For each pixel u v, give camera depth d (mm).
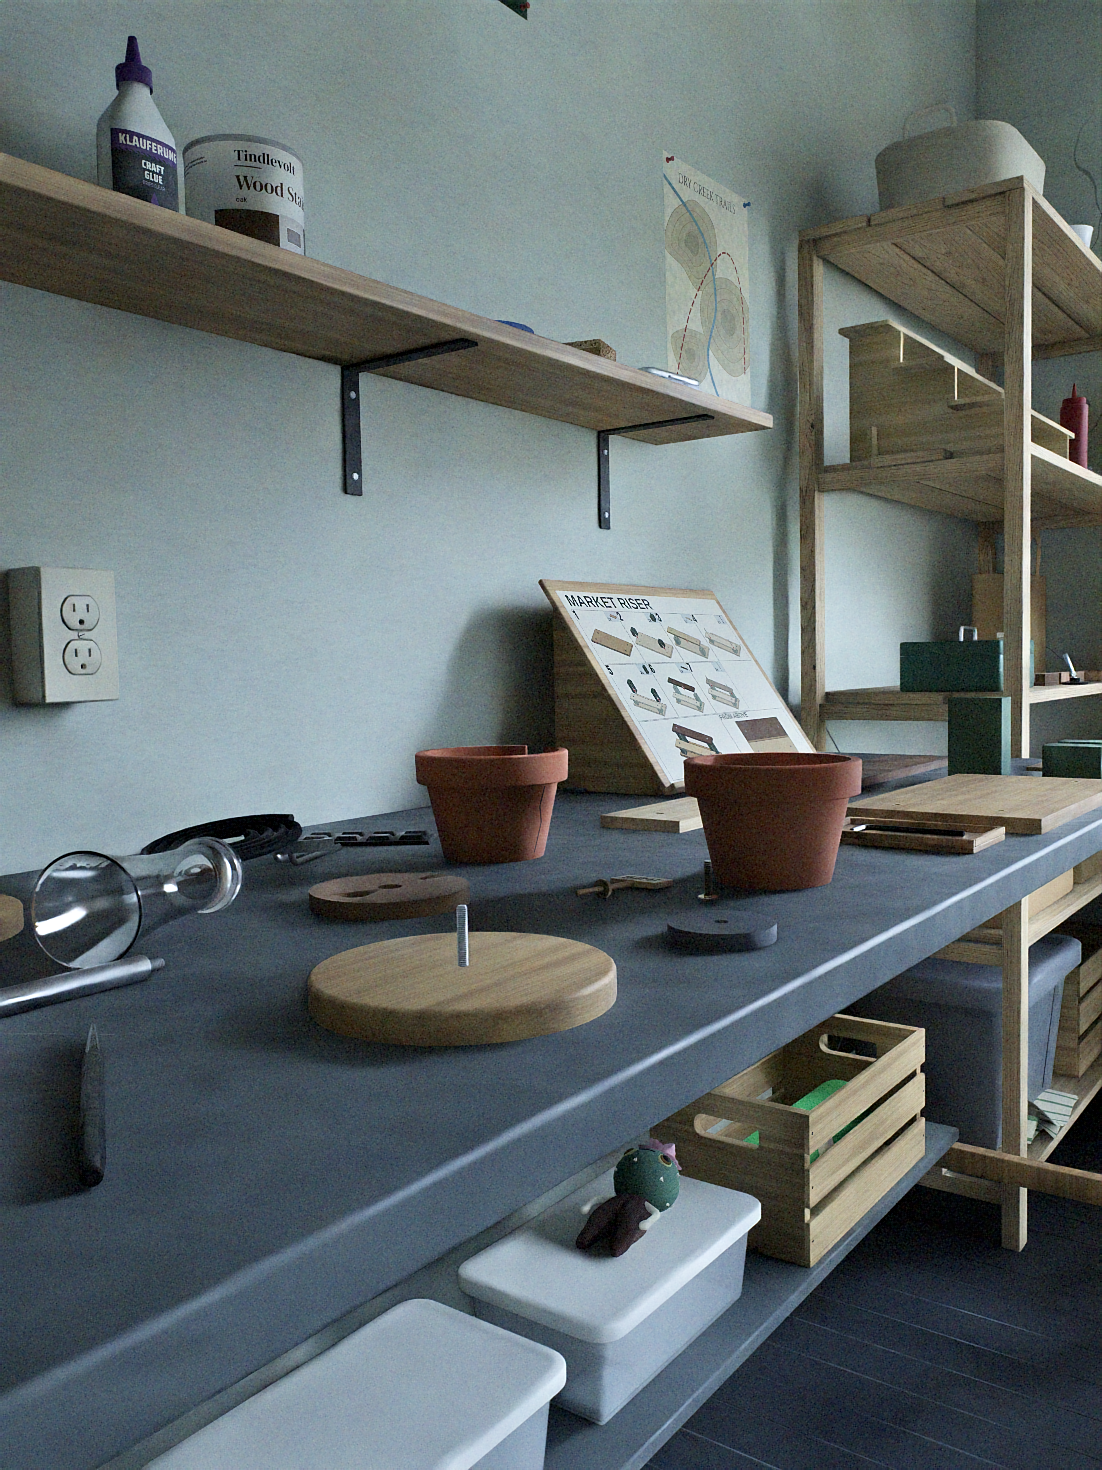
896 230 2060
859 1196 1638
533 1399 1068
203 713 1179
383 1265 378
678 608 1760
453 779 983
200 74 1160
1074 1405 1621
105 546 1089
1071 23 2900
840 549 2422
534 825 1011
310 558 1287
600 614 1580
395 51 1373
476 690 1514
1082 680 2558
